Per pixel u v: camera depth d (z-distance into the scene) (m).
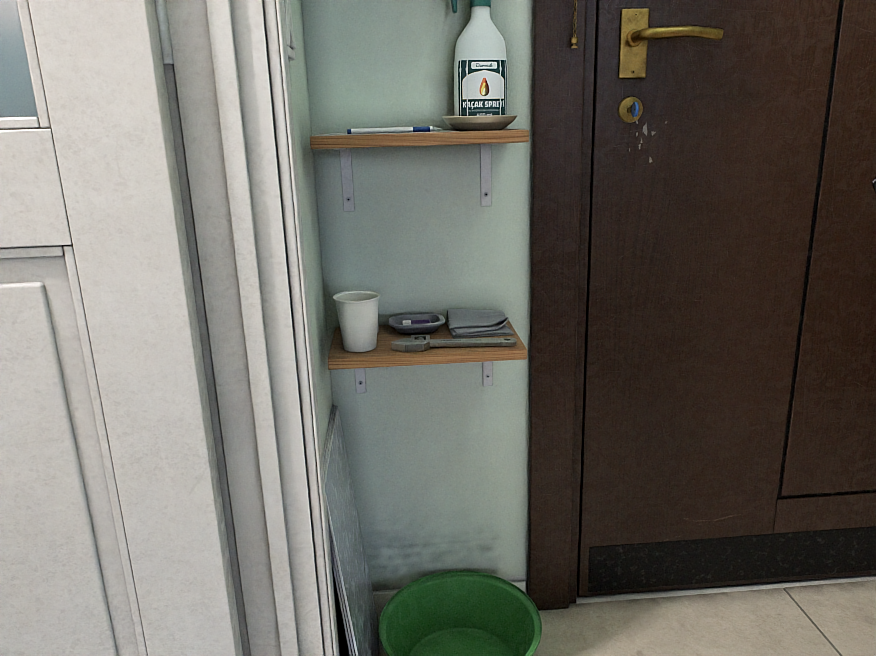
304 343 0.853
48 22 0.682
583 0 1.126
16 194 0.723
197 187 0.786
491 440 1.358
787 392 1.383
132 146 0.722
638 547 1.459
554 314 1.276
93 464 0.827
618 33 1.164
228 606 0.892
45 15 0.680
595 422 1.368
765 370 1.365
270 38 0.751
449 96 1.168
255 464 0.889
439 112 1.174
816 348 1.361
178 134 0.772
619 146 1.218
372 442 1.339
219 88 0.748
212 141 0.773
